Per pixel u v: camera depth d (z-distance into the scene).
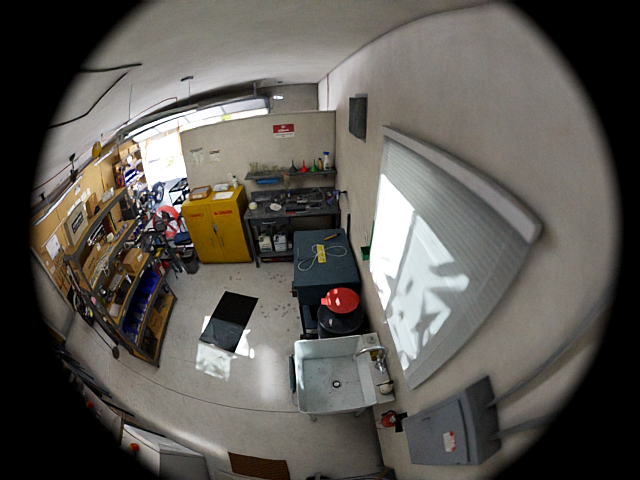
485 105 0.365
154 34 0.178
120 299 1.407
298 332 2.373
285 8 0.434
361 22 0.623
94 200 1.101
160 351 1.819
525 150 0.277
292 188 3.214
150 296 1.974
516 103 0.246
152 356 1.651
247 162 2.893
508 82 0.234
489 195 0.386
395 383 1.068
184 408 1.280
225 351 2.074
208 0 0.161
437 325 0.646
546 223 0.247
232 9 0.316
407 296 0.909
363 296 1.893
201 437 0.994
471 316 0.469
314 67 2.217
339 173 2.767
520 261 0.315
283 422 1.445
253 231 3.560
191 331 2.218
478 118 0.413
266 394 1.703
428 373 0.661
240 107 4.888
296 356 1.340
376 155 1.305
